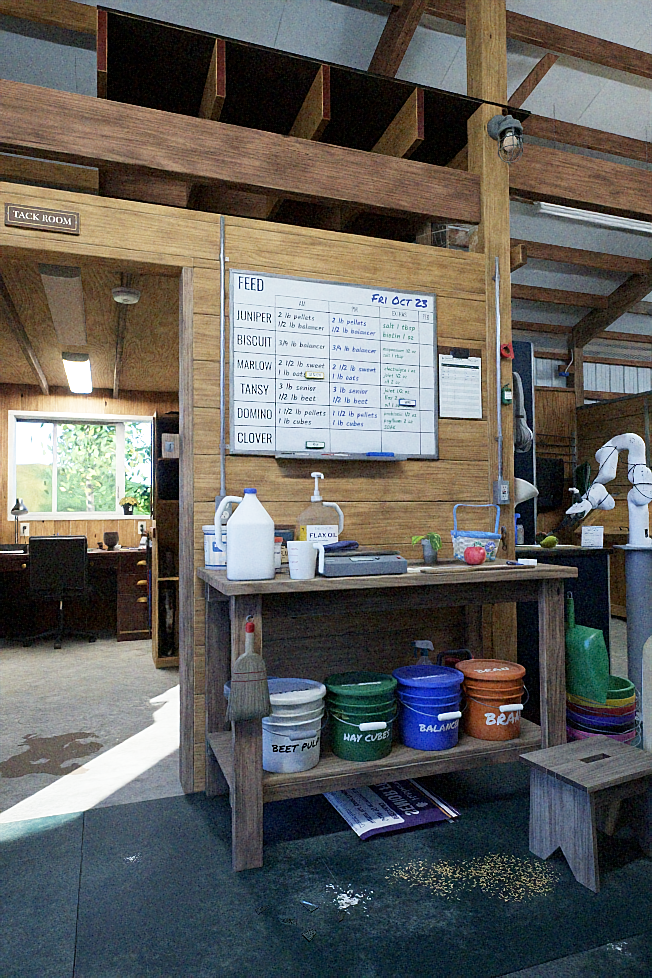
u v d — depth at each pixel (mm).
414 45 4184
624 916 1646
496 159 2946
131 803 2308
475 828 2107
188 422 2430
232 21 3909
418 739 2176
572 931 1589
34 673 4195
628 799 1994
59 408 5698
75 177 4762
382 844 2011
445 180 2886
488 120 2938
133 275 3060
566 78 4539
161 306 3524
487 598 2223
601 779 1786
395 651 2691
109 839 2055
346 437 2635
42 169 4686
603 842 2012
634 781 1881
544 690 2256
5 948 1544
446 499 2799
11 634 5365
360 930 1599
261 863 1886
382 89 2831
